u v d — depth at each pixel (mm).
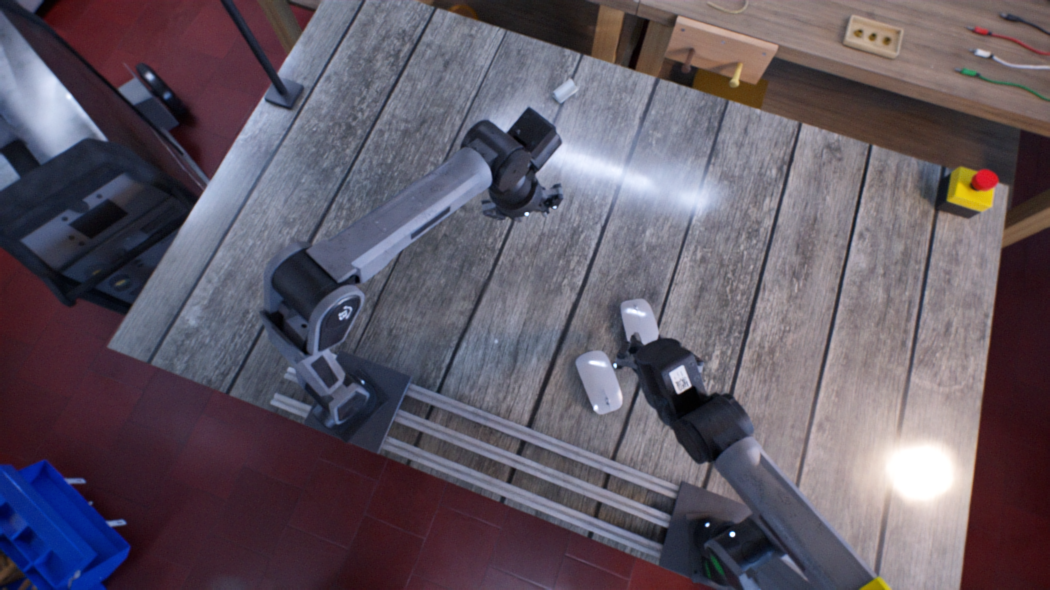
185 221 1134
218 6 2136
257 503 1604
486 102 1128
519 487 905
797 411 951
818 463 925
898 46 1124
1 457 1631
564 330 986
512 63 1157
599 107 1129
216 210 1044
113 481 1616
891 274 1030
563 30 1711
